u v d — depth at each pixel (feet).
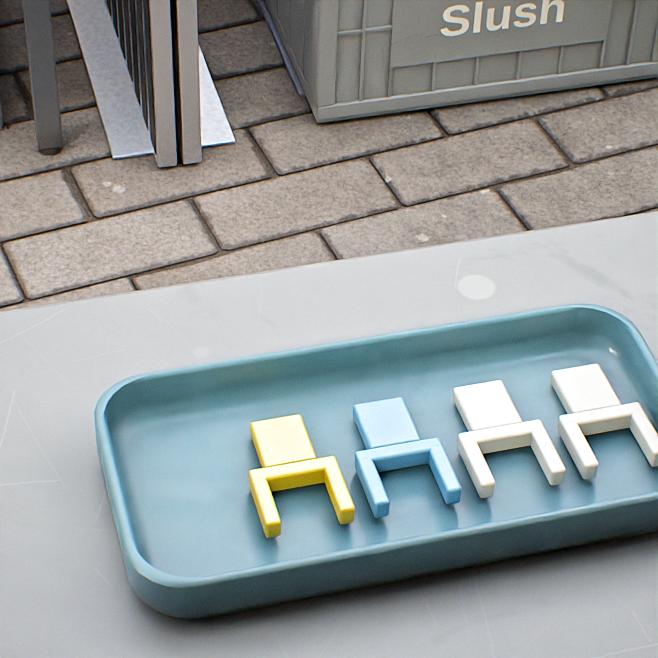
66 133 6.338
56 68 6.632
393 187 6.165
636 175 6.252
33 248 5.875
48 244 5.892
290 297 1.738
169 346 1.682
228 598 1.426
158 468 1.554
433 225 6.016
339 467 1.533
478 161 6.284
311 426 1.597
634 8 6.426
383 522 1.516
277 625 1.445
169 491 1.535
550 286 1.760
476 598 1.471
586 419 1.582
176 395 1.597
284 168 6.223
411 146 6.343
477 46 6.344
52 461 1.570
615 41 6.504
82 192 6.105
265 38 6.815
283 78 6.624
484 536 1.460
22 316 1.707
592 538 1.499
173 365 1.664
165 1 5.753
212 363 1.590
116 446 1.566
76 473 1.561
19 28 6.819
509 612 1.462
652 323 1.725
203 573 1.470
